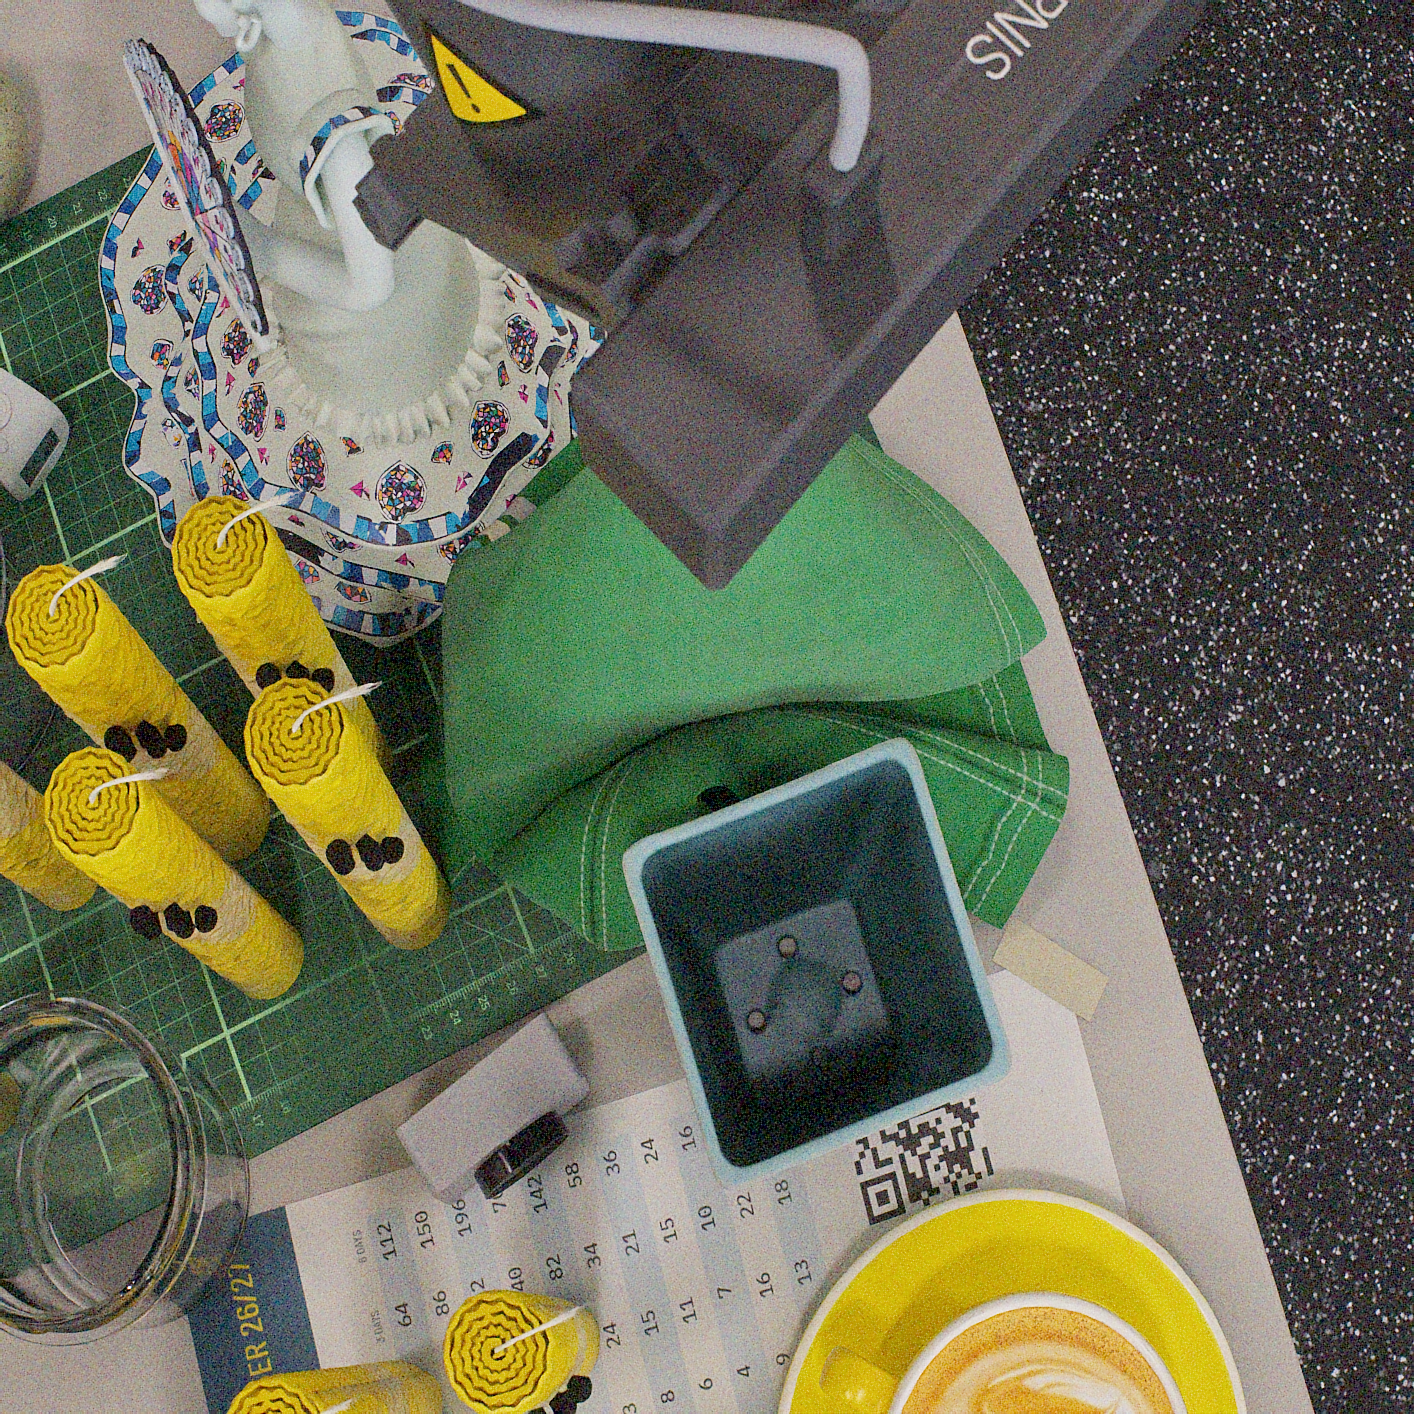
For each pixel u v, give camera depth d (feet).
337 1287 2.135
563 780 2.143
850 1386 1.923
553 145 1.206
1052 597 2.288
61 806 1.560
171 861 1.665
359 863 1.801
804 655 1.887
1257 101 5.086
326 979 2.194
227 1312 2.129
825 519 1.697
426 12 1.163
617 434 0.995
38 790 2.236
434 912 2.129
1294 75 5.103
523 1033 2.047
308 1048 2.179
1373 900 4.670
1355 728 4.753
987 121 1.027
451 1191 2.066
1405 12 5.146
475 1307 1.500
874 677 1.962
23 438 2.233
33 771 2.240
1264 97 5.089
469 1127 2.028
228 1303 2.131
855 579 1.790
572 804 2.115
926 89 1.032
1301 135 5.067
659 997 2.198
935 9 1.043
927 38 1.039
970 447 2.323
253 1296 2.133
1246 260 4.995
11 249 2.369
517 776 2.124
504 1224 2.149
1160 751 4.743
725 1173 1.874
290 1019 2.185
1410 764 4.735
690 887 2.090
